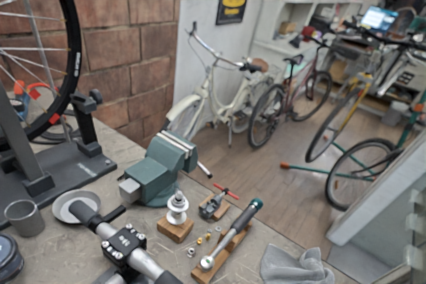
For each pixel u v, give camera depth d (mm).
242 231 590
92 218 392
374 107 3881
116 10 1278
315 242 1829
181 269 504
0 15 931
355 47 3580
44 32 1081
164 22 1579
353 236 1838
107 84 1473
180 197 478
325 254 1765
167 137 607
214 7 1865
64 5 445
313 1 2952
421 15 1673
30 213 515
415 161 1275
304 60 3416
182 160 580
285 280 518
